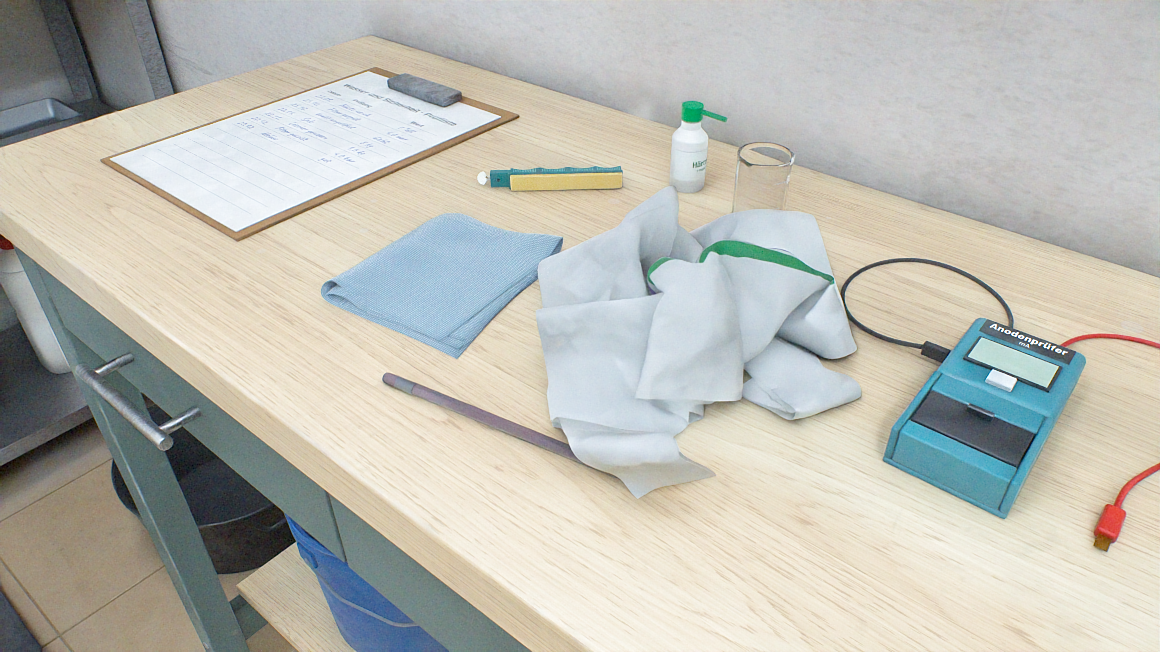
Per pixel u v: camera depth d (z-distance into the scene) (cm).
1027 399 45.4
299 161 74.9
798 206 68.8
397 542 45.1
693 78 78.6
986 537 41.0
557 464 45.1
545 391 50.0
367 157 75.6
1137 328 55.1
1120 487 43.7
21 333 178.4
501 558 40.1
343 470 45.3
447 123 81.8
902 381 50.7
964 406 45.0
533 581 39.0
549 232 65.4
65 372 166.7
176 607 139.4
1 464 151.0
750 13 71.8
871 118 69.1
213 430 65.9
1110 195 60.1
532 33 89.1
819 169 74.4
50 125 154.2
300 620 115.8
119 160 75.2
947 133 65.6
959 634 36.7
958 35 61.8
